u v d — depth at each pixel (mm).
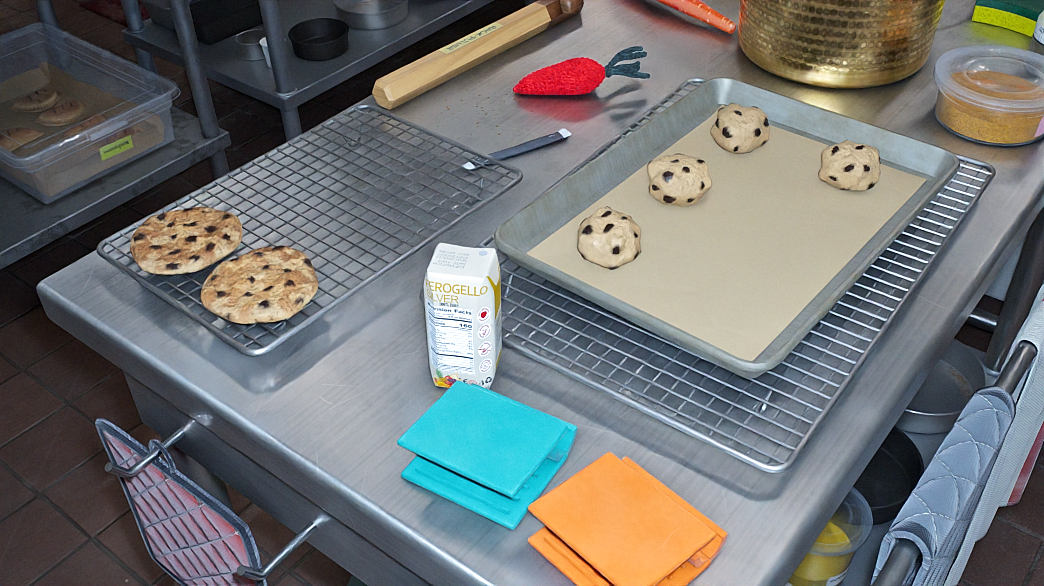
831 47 995
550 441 633
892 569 700
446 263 659
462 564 602
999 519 1720
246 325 772
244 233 864
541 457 623
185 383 728
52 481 1836
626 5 1195
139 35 2672
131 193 2154
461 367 692
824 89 1029
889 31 982
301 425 691
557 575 594
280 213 853
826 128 908
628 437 675
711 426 653
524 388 713
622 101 1021
